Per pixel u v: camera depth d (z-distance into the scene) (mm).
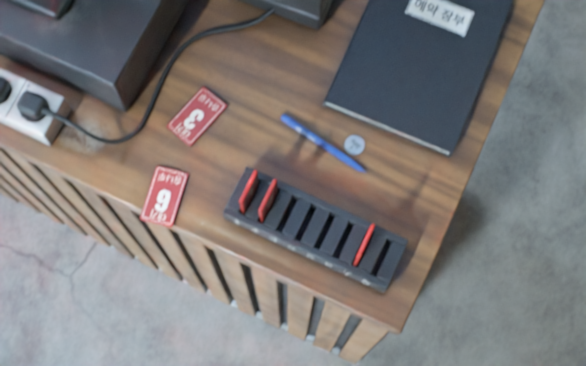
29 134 1266
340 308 1246
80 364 2104
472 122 1283
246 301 1806
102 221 1702
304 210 1216
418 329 2126
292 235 1208
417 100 1273
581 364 2105
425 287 2150
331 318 1476
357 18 1322
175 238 1471
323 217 1214
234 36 1314
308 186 1259
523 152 2233
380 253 1228
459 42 1295
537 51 2300
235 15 1323
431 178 1262
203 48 1310
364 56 1289
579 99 2268
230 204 1218
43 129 1232
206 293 2146
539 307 2138
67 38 1195
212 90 1294
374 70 1284
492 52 1309
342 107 1270
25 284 2150
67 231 2182
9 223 2186
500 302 2142
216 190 1258
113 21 1201
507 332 2124
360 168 1259
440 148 1256
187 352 2112
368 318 1217
